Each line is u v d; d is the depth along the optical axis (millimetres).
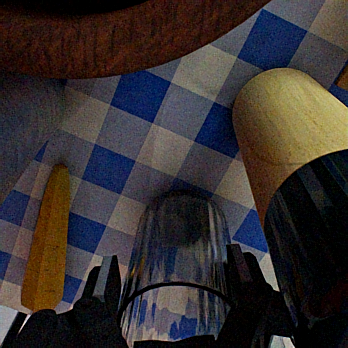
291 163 135
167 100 248
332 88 239
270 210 133
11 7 74
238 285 178
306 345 95
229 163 265
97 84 245
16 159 173
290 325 104
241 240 294
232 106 247
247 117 202
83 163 271
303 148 137
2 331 693
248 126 194
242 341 135
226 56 234
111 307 186
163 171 271
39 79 216
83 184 279
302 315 94
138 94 247
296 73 221
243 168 266
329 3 218
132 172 272
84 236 299
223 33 65
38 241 275
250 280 177
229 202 279
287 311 106
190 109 250
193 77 240
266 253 298
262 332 151
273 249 124
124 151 265
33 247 278
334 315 87
